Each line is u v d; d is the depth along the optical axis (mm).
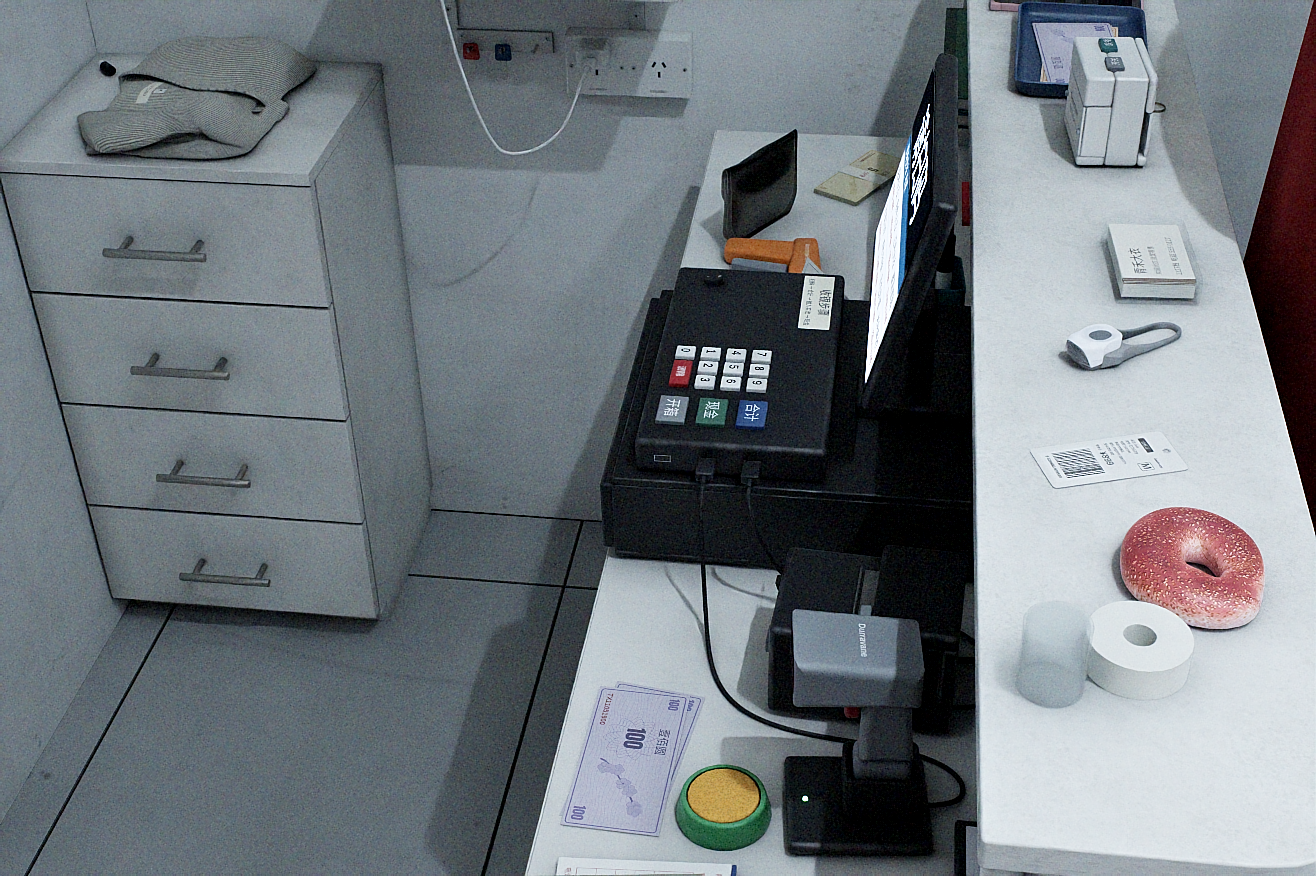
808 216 2137
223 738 2490
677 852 1323
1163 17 1779
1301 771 934
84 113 2284
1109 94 1467
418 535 2825
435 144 2513
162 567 2605
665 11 2347
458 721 2508
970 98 1633
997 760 945
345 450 2425
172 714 2532
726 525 1564
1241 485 1139
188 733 2500
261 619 2697
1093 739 957
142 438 2464
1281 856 887
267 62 2350
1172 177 1493
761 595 1562
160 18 2457
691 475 1551
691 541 1580
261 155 2216
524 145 2494
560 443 2796
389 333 2571
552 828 1345
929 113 1538
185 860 2308
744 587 1572
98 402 2437
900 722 1274
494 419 2787
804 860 1314
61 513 2486
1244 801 918
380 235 2494
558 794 1373
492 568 2786
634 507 1567
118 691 2573
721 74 2388
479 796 2389
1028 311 1321
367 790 2403
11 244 2295
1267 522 1108
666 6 2342
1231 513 1116
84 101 2362
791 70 2371
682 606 1553
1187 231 1416
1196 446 1176
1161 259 1345
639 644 1513
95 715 2533
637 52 2350
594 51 2310
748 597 1561
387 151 2502
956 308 1772
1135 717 970
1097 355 1244
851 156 2266
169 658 2629
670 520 1570
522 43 2394
